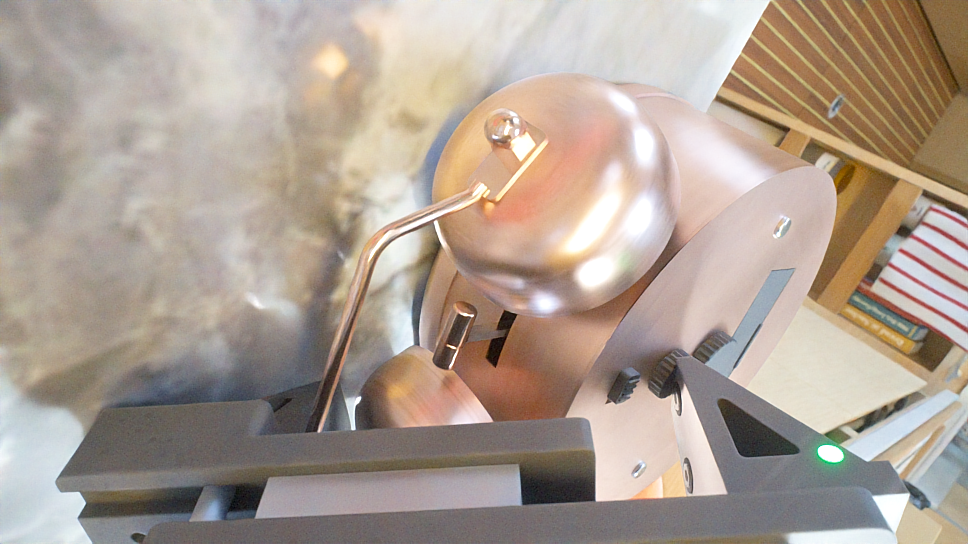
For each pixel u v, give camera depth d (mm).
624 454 182
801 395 832
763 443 141
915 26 2546
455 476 105
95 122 105
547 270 121
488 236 123
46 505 137
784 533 88
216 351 144
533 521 93
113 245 117
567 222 117
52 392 125
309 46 121
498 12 144
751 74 1945
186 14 105
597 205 117
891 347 1406
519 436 107
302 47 120
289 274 146
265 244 138
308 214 140
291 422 131
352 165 141
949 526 1436
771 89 2072
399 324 179
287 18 115
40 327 116
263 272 141
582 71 171
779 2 1832
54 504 138
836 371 1038
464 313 139
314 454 108
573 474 107
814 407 810
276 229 137
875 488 122
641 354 152
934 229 1304
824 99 2366
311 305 155
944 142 3400
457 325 140
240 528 97
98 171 109
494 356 193
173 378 141
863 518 89
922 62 2806
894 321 1409
